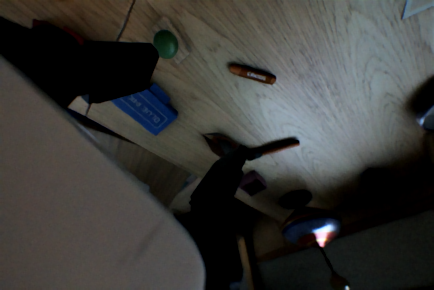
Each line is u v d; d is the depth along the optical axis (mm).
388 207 464
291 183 460
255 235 742
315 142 364
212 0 204
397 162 419
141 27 219
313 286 504
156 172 474
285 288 556
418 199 430
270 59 251
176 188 528
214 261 61
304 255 562
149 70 95
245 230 791
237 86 276
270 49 242
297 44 239
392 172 445
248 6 209
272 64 255
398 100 304
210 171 103
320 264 518
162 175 484
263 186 432
